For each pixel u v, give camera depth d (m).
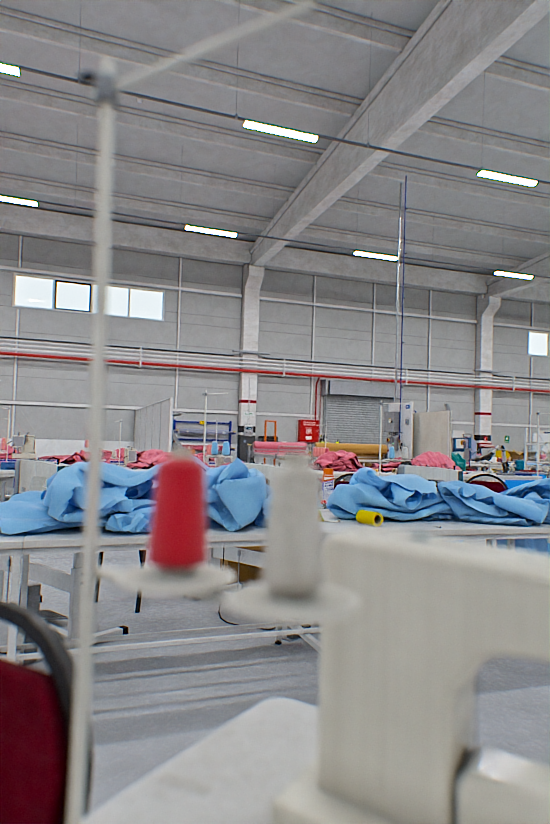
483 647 0.575
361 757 0.637
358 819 0.614
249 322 18.680
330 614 0.420
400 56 10.358
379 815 0.621
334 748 0.654
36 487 3.977
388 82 10.856
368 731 0.634
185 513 0.507
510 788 0.571
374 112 11.310
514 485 9.871
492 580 0.573
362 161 11.531
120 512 2.767
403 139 10.616
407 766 0.610
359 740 0.639
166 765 0.793
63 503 2.500
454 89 9.139
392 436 10.760
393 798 0.616
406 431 10.325
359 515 3.164
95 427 0.570
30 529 2.523
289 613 0.418
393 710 0.620
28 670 0.816
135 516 2.606
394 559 0.627
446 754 0.592
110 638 2.919
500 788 0.572
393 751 0.618
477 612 0.580
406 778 0.610
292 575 0.439
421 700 0.605
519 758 0.624
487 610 0.575
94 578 0.568
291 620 0.411
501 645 0.567
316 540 0.449
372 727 0.631
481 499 3.452
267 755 0.823
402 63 10.420
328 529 2.941
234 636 2.982
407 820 0.607
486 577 0.577
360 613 0.645
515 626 0.561
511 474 8.514
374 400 20.337
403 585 0.620
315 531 0.449
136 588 0.482
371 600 0.639
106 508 2.574
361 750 0.637
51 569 3.509
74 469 2.634
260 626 3.174
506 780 0.582
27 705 0.783
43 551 2.440
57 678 0.793
